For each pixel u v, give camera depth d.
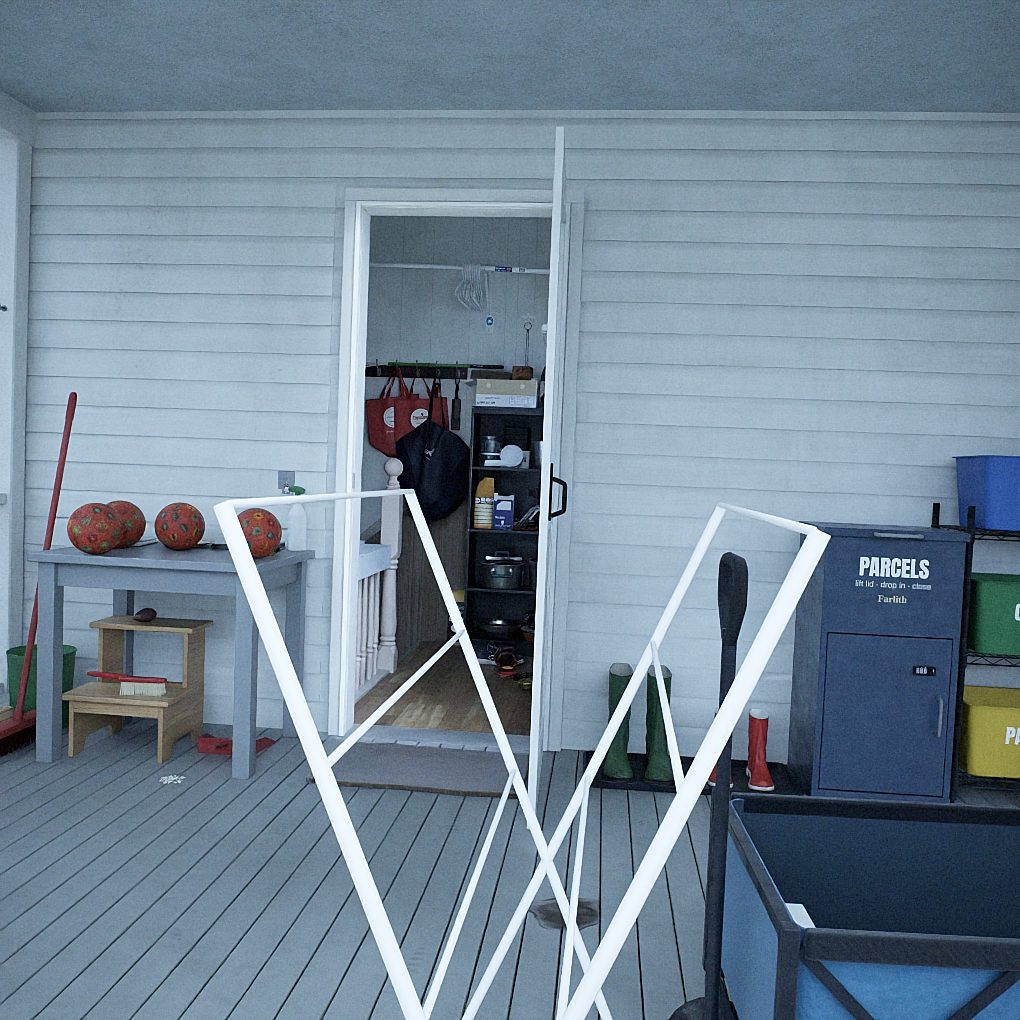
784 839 1.581
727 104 3.340
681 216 3.431
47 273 3.696
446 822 2.768
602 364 3.484
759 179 3.392
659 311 3.453
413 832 2.681
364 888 0.643
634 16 2.725
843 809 1.573
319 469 3.608
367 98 3.421
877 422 3.385
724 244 3.420
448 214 3.598
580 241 3.436
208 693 3.693
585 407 3.498
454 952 2.019
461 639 1.220
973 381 3.346
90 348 3.686
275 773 3.140
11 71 3.280
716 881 1.347
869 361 3.379
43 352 3.713
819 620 3.066
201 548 3.482
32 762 3.142
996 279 3.319
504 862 2.500
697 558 1.177
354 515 3.622
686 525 3.474
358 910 2.193
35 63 3.206
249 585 0.644
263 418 3.628
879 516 3.397
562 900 1.217
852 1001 1.109
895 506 3.392
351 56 3.071
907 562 3.003
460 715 3.985
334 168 3.556
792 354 3.407
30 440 3.733
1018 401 3.329
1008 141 3.298
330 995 1.833
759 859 1.330
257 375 3.620
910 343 3.365
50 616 3.117
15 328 3.620
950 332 3.345
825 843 1.577
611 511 3.497
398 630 5.695
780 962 1.102
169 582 3.089
